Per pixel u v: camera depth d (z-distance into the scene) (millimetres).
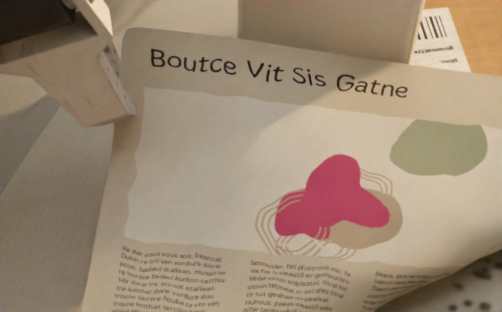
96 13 482
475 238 571
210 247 546
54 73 503
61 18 476
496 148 578
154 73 544
